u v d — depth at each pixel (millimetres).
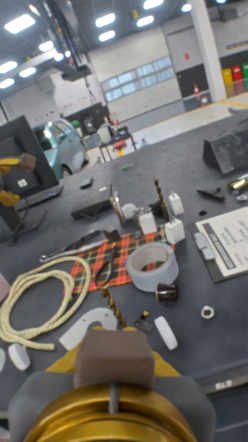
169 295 434
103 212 923
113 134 3692
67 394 80
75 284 601
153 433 62
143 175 1116
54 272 654
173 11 8938
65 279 620
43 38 6665
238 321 366
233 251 496
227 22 10234
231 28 10372
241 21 10177
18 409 80
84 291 552
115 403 71
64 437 59
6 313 587
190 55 11037
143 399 75
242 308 383
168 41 10710
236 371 316
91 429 61
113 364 84
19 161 391
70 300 555
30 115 12200
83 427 62
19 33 5494
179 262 535
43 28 5878
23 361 414
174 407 81
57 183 1036
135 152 1552
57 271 651
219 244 531
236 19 9715
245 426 782
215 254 509
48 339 479
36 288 652
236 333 351
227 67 11308
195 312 412
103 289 333
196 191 790
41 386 94
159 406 74
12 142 916
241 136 831
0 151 931
